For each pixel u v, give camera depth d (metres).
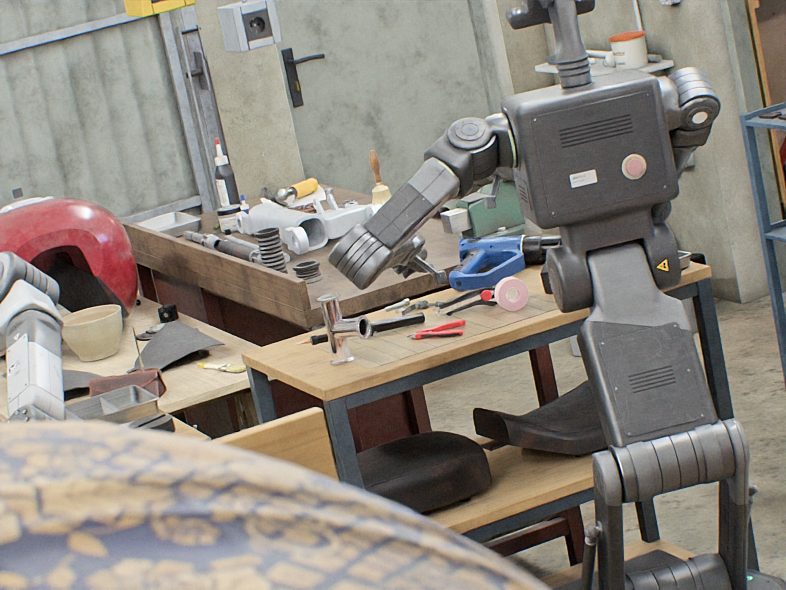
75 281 5.841
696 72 4.311
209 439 4.355
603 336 4.251
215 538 0.744
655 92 4.204
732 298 7.728
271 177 8.071
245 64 7.971
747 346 7.173
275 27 5.307
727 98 7.546
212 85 7.860
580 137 4.197
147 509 0.760
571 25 4.213
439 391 7.414
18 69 7.641
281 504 0.785
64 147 7.747
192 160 7.905
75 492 0.769
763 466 6.037
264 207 5.924
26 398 2.926
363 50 8.317
